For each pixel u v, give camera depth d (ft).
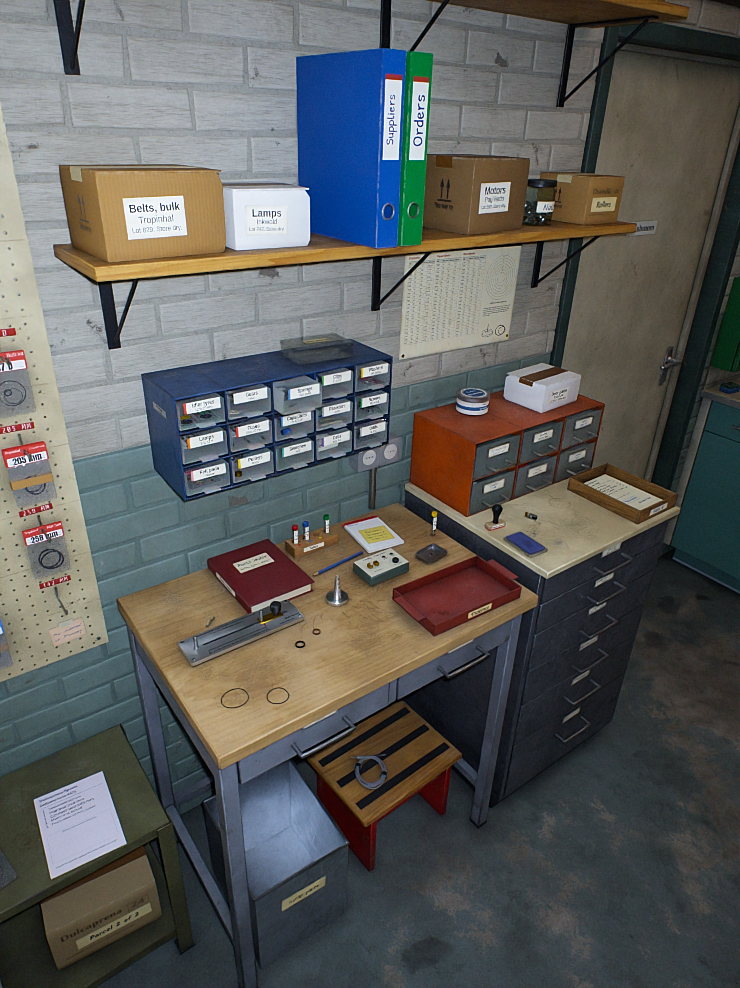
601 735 7.623
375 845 6.006
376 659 4.535
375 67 3.730
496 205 4.884
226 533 5.529
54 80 3.621
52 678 5.114
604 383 8.424
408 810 6.709
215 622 4.819
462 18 4.912
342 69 3.957
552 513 5.986
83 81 3.705
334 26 4.379
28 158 3.690
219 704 4.142
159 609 4.927
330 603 5.024
